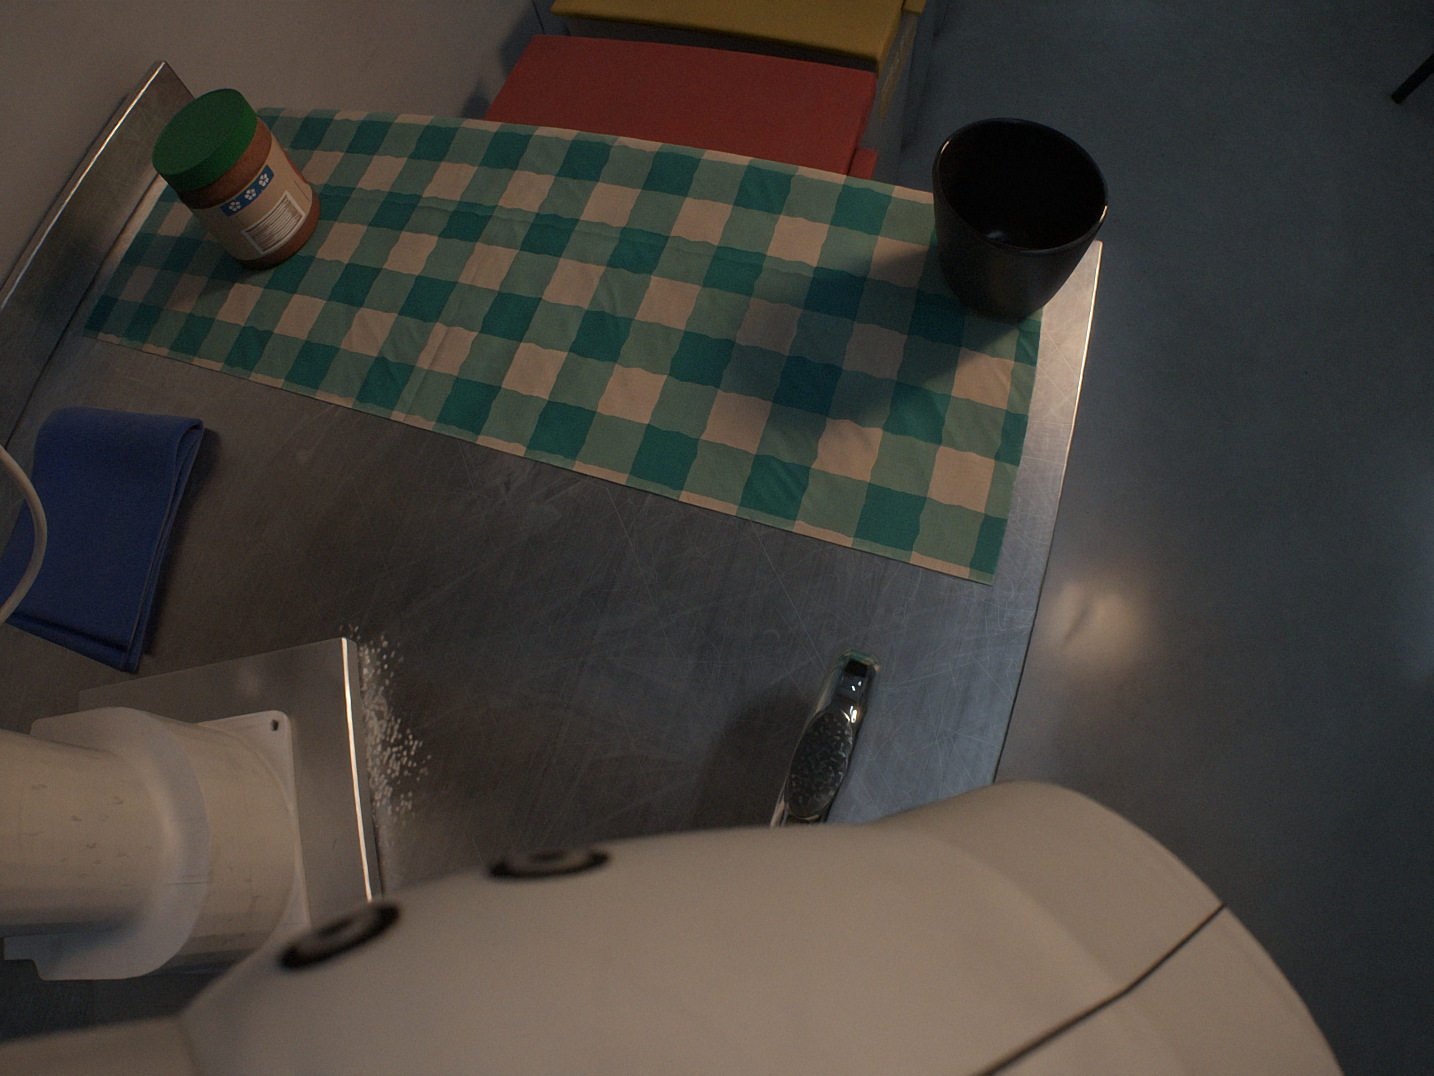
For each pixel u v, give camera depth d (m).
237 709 0.419
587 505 0.450
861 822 0.385
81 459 0.486
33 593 0.463
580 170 0.522
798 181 0.497
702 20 0.945
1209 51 1.592
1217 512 1.274
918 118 1.584
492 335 0.489
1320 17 1.611
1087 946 0.072
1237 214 1.447
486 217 0.519
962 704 0.397
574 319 0.486
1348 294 1.369
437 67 0.971
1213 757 1.157
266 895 0.359
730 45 0.966
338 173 0.552
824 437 0.446
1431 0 1.608
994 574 0.414
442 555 0.450
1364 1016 0.991
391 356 0.494
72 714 0.348
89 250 0.548
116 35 0.544
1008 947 0.058
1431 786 1.083
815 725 0.290
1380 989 0.999
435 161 0.542
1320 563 1.224
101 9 0.522
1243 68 1.569
